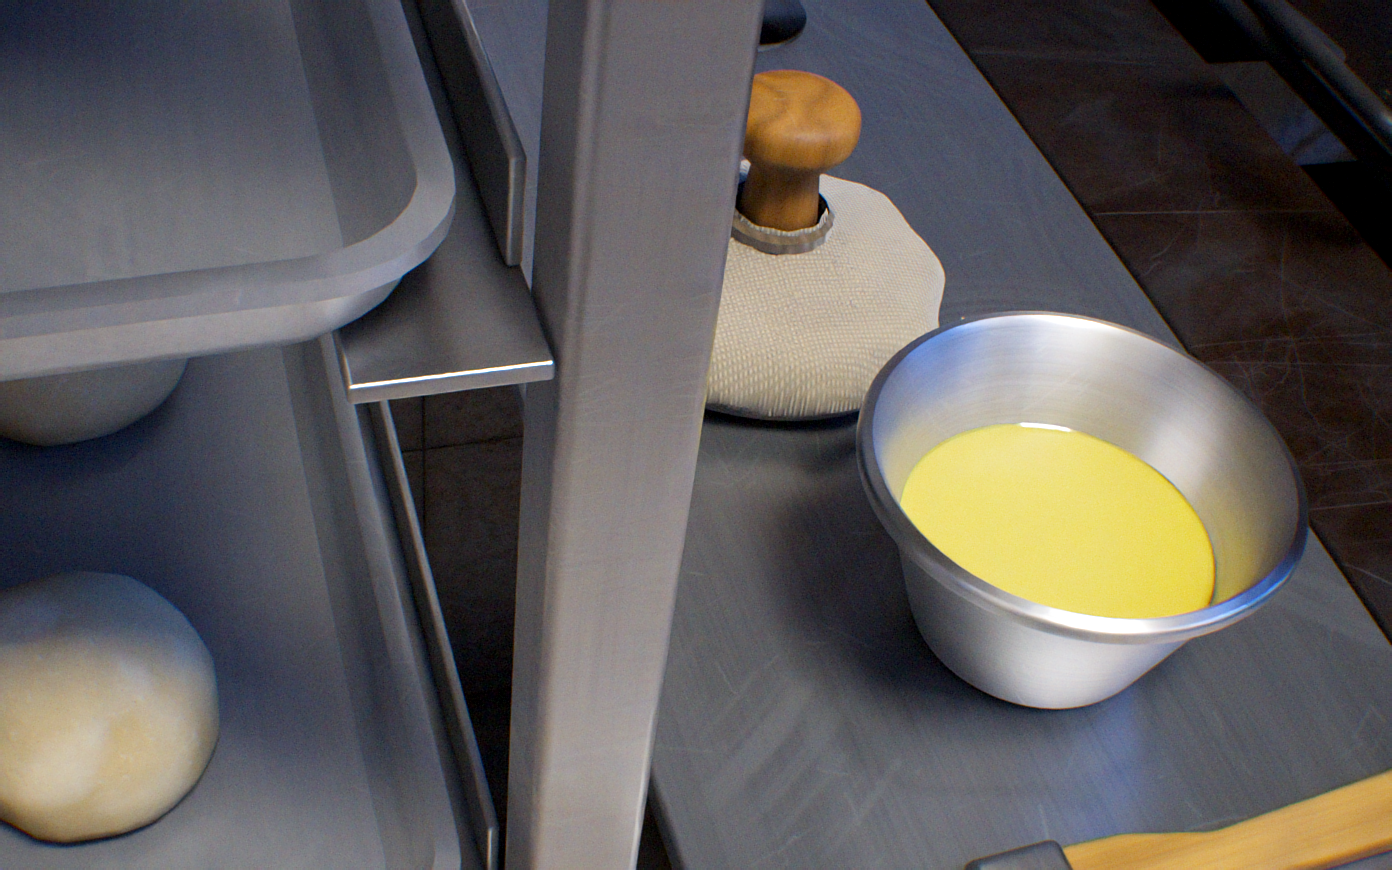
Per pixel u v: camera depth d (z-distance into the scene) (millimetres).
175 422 509
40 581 408
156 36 318
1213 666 501
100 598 404
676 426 281
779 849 440
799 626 496
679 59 231
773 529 523
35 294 232
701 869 433
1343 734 487
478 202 294
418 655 459
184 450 501
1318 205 689
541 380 268
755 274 548
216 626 455
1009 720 479
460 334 268
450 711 431
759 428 554
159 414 510
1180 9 1044
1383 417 594
